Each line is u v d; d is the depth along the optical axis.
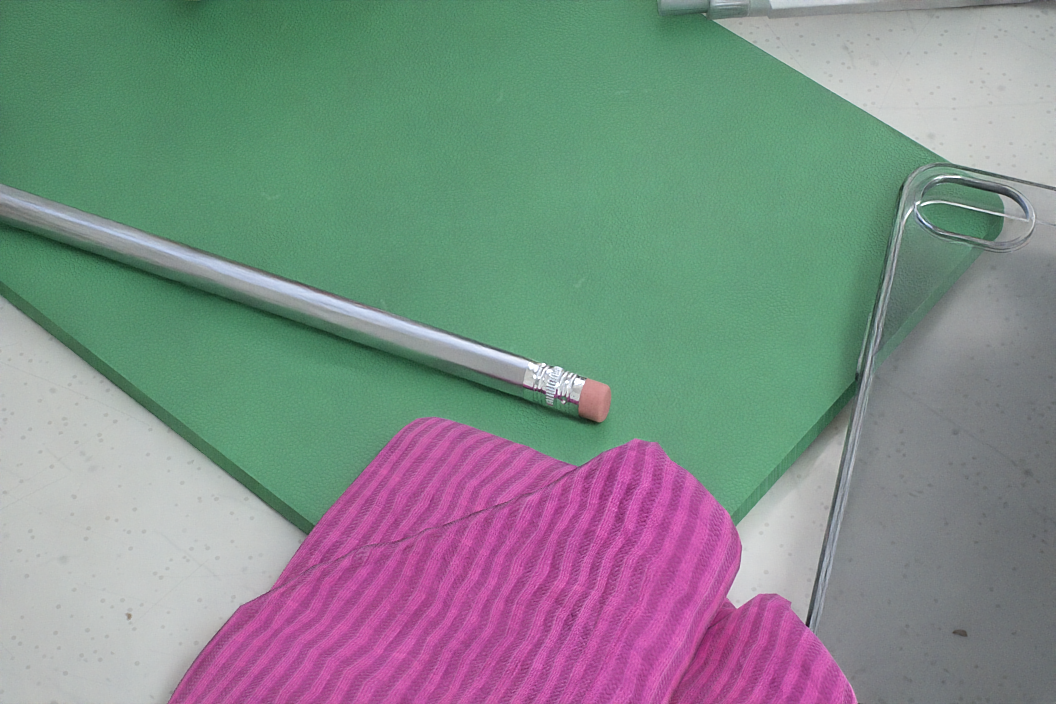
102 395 0.649
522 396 0.635
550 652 0.566
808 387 0.639
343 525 0.609
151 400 0.642
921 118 0.704
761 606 0.569
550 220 0.676
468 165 0.689
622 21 0.722
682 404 0.636
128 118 0.703
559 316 0.655
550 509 0.586
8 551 0.620
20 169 0.692
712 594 0.572
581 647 0.563
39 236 0.677
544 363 0.635
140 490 0.630
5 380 0.653
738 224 0.673
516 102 0.703
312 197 0.683
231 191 0.685
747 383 0.640
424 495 0.608
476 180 0.685
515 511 0.589
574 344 0.649
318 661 0.579
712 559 0.573
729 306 0.656
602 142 0.693
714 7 0.717
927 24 0.727
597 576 0.572
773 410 0.635
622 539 0.575
